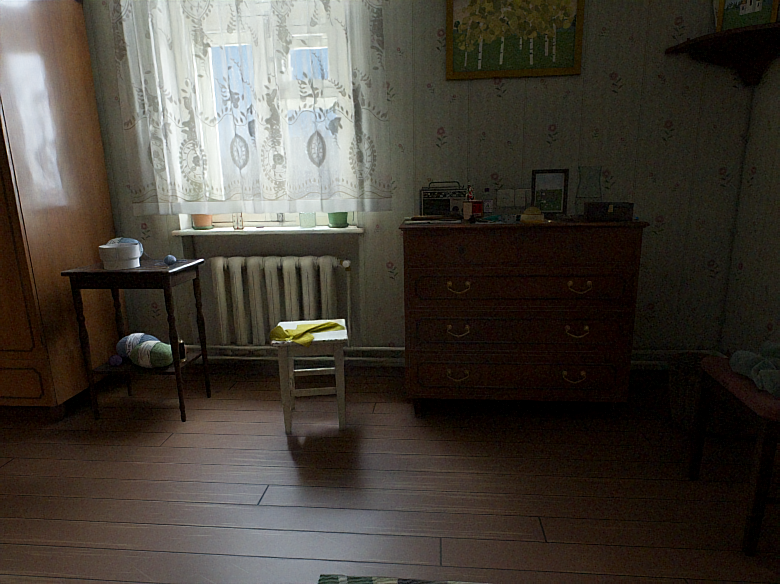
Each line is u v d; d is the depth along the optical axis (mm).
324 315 2704
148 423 2265
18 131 2026
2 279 2100
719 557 1401
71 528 1580
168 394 2574
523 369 2131
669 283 2504
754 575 1336
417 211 2541
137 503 1697
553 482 1761
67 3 2296
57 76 2235
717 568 1362
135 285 2142
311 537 1516
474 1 2294
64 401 2276
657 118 2340
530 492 1708
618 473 1805
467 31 2325
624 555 1416
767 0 2029
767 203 2177
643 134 2361
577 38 2282
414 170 2496
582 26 2269
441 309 2105
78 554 1468
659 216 2437
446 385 2180
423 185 2509
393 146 2480
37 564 1432
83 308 2207
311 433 2142
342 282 2796
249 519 1604
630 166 2398
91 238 2455
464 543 1477
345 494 1720
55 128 2223
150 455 1997
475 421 2215
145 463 1940
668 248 2467
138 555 1458
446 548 1458
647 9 2243
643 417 2217
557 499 1668
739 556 1403
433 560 1414
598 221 2003
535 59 2325
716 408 1938
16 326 2144
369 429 2165
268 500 1697
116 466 1924
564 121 2380
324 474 1840
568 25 2280
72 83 2327
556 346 2094
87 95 2427
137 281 2137
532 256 2020
